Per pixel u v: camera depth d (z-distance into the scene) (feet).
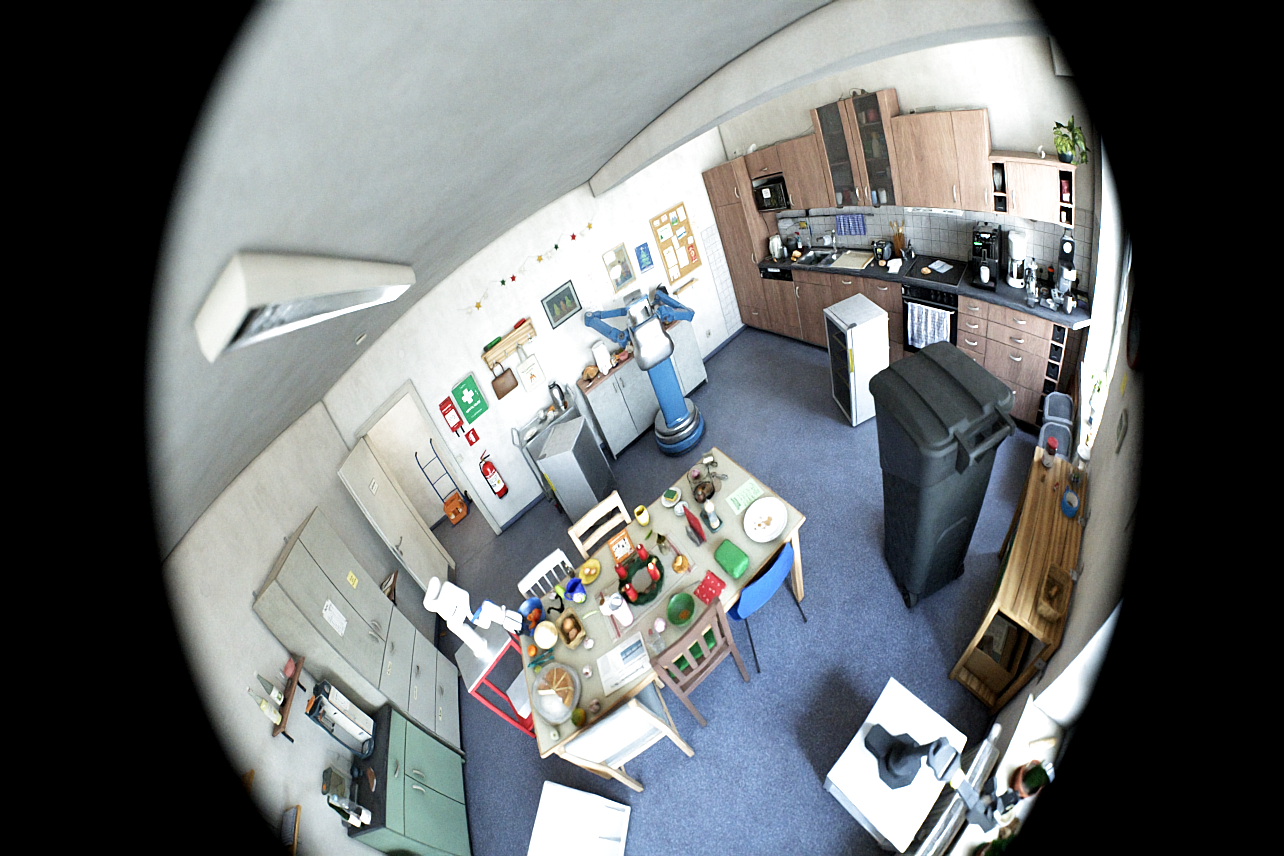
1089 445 2.418
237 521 3.694
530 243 11.827
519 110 2.687
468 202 4.511
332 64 0.698
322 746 3.419
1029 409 5.071
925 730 2.647
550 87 2.599
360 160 1.483
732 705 5.743
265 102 0.504
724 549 5.638
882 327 7.952
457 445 12.258
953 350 4.283
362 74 0.905
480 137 2.683
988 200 4.866
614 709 4.790
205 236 0.562
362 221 2.229
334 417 9.536
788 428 10.811
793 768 4.300
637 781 5.233
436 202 3.442
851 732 4.217
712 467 7.576
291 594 3.901
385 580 8.828
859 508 7.459
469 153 2.854
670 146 7.229
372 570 8.631
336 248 2.168
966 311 6.294
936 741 1.850
